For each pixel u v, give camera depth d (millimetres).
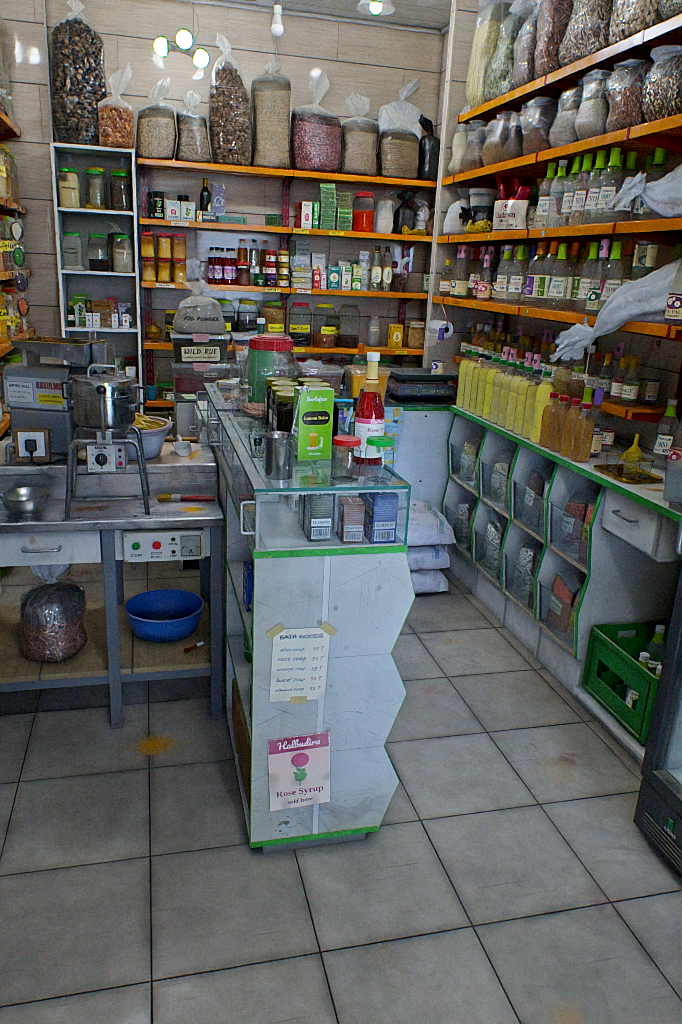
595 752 2692
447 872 2118
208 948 1846
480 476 3758
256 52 4876
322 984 1768
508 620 3599
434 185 5106
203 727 2724
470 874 2115
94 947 1834
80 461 2671
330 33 4943
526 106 3397
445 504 4220
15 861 2081
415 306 5637
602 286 2762
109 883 2024
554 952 1883
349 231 5068
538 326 3985
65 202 4625
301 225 5024
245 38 4837
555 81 3013
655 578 2935
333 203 5001
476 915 1980
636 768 2614
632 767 2619
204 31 4772
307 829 2153
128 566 4117
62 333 4842
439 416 4080
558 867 2156
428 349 4450
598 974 1828
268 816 2107
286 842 2147
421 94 5190
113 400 2368
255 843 2122
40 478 2604
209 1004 1707
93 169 4736
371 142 4948
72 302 5002
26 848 2129
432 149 5052
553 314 3066
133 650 2782
